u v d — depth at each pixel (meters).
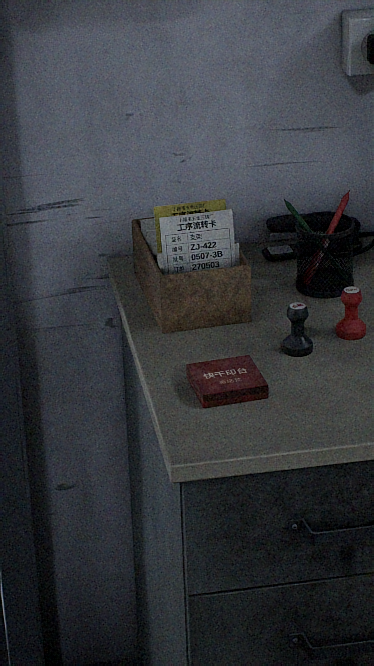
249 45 2.434
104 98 2.434
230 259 2.319
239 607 2.128
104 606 2.829
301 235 2.502
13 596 2.685
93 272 2.553
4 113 2.419
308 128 2.507
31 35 2.375
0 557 2.648
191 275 2.277
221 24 2.413
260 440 2.050
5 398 2.525
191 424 2.089
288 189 2.545
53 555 2.767
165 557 2.297
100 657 2.874
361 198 2.572
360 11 2.425
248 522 2.073
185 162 2.498
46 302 2.562
